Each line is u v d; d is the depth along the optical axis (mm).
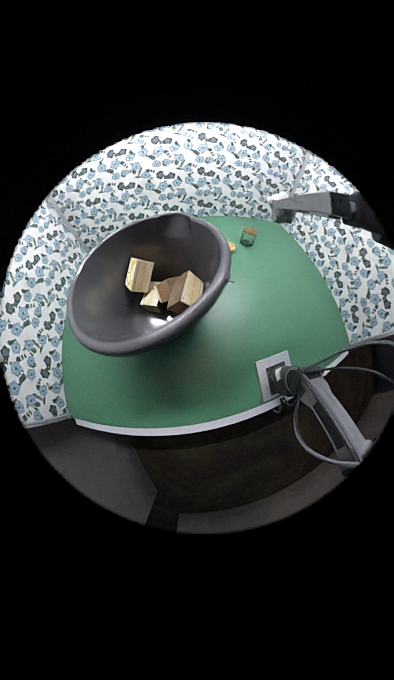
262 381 330
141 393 317
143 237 251
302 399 174
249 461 865
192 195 443
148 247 285
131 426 278
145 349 126
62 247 280
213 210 569
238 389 332
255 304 414
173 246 292
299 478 605
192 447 941
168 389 326
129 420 285
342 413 89
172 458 874
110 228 468
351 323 364
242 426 1030
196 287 282
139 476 604
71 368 312
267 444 938
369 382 1046
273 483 661
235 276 447
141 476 628
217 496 629
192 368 347
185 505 517
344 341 386
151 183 306
